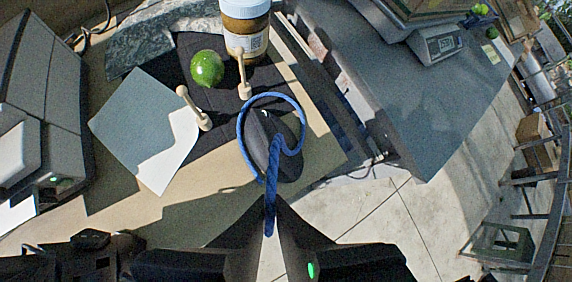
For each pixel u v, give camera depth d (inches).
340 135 34.45
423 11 11.21
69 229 7.42
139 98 10.59
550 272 19.47
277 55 13.35
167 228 8.99
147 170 9.55
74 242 4.13
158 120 10.47
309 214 40.94
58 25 9.71
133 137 9.88
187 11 12.88
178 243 8.88
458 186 50.74
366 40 14.57
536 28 19.95
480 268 44.01
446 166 51.80
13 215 4.18
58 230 7.16
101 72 10.57
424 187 48.09
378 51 14.44
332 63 19.40
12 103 3.79
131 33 10.91
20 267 2.13
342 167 37.00
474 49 19.68
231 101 11.68
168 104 10.86
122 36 10.63
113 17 12.08
